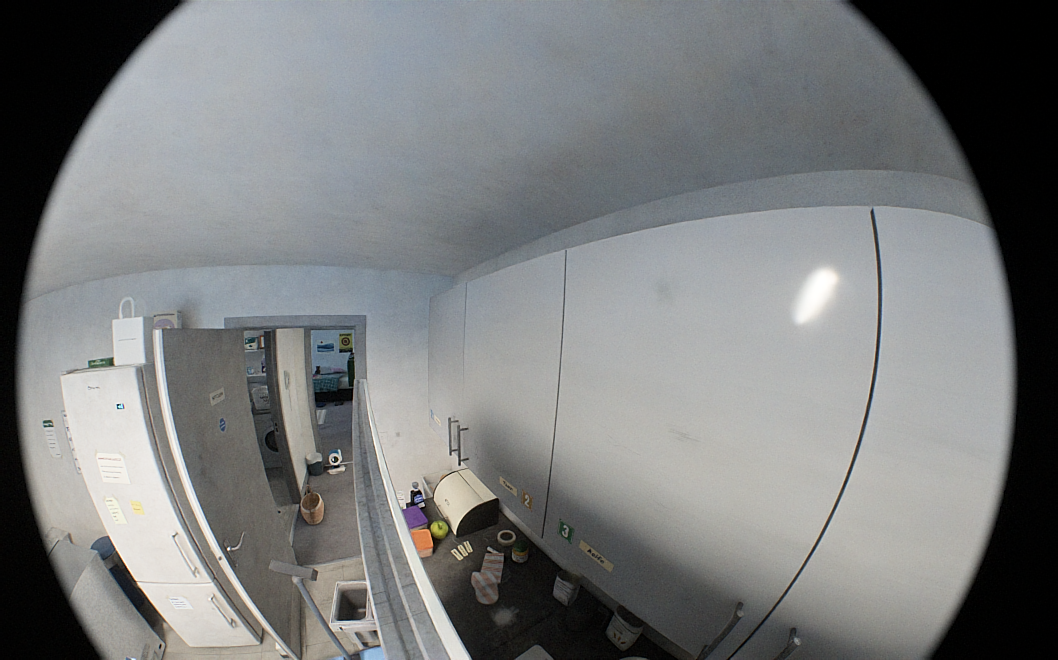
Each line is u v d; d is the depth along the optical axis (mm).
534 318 589
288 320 1233
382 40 160
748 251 226
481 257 1360
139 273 529
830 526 144
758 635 175
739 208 415
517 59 222
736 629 206
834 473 152
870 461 117
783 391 209
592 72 233
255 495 1027
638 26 136
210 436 687
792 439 198
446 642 58
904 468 80
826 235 144
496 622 713
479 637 645
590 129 369
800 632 128
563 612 760
